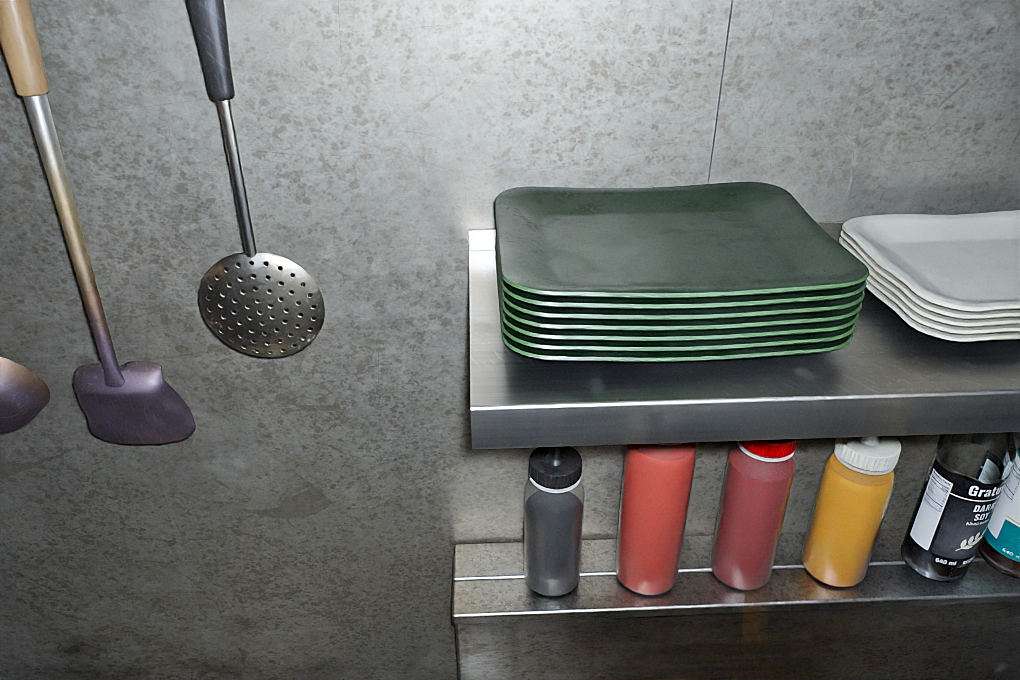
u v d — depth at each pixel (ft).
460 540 2.955
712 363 1.770
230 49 2.020
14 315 2.391
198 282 2.358
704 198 2.117
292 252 2.320
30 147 2.130
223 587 3.034
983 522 2.606
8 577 2.961
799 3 2.018
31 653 3.186
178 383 2.542
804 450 2.793
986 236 2.128
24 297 2.361
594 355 1.680
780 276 1.740
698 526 2.966
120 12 1.965
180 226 2.264
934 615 3.004
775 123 2.177
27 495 2.758
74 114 2.089
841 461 2.543
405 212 2.269
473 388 1.691
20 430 2.613
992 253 2.040
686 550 2.907
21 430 2.613
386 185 2.225
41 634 3.130
